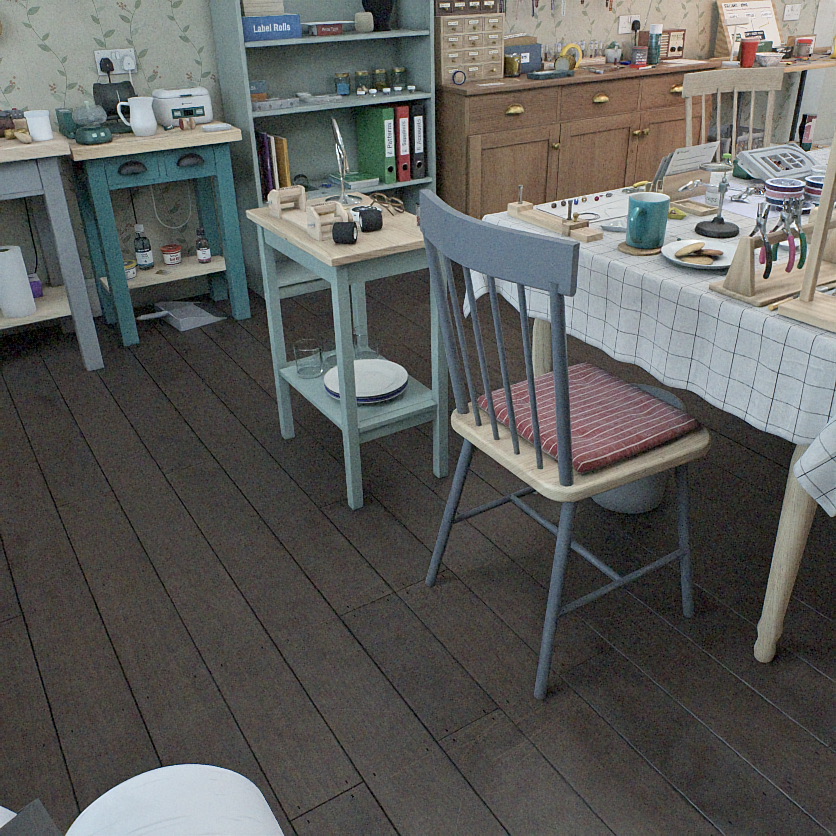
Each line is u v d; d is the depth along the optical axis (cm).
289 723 156.5
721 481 225.8
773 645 165.2
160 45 318.0
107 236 296.2
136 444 250.4
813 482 126.5
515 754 149.3
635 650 171.2
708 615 179.8
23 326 330.5
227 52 317.4
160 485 230.1
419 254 197.0
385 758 149.2
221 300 358.2
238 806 35.2
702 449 155.6
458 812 139.4
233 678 166.8
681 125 425.3
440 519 213.1
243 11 310.6
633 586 188.7
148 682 166.3
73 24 299.8
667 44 429.5
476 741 151.9
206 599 187.9
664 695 160.5
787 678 163.7
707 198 193.8
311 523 212.7
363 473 233.3
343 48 354.6
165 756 150.5
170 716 158.6
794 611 180.3
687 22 455.5
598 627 177.3
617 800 140.6
